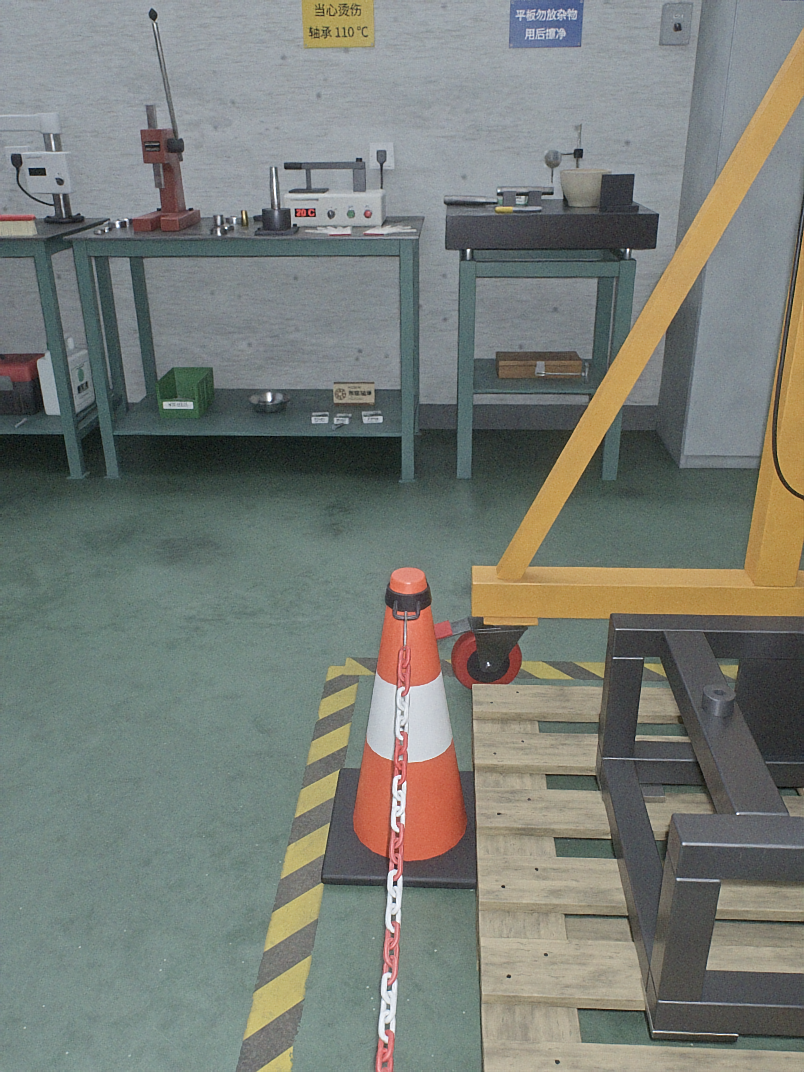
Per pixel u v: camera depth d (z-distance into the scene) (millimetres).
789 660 1420
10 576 2552
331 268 3461
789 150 2801
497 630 1938
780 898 1304
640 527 2804
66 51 3206
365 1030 1281
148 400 3500
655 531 2776
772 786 1066
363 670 2101
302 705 1983
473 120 3226
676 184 3277
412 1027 1284
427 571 2552
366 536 2766
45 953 1404
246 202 3380
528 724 1713
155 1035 1277
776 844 983
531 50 3128
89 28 3172
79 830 1645
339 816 1638
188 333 3592
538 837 1447
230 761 1815
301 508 2967
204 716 1951
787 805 1477
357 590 2456
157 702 1999
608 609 1898
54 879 1540
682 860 994
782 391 1717
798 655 1395
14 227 2926
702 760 1162
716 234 1604
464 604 2380
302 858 1575
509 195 2956
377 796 1528
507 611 1913
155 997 1332
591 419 1753
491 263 2892
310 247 2877
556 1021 1155
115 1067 1235
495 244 2820
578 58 3130
